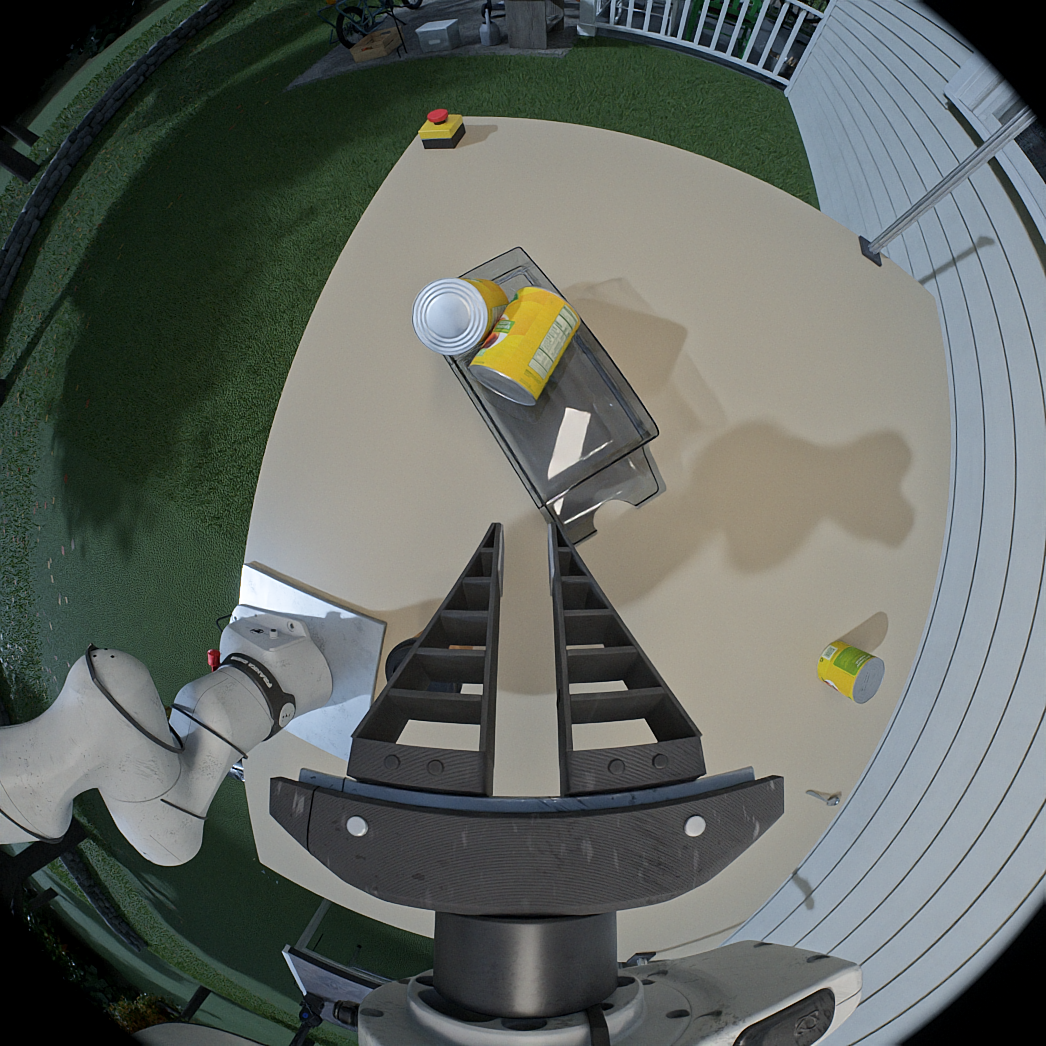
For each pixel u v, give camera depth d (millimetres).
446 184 509
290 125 1318
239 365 1296
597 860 62
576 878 59
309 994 501
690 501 486
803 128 1031
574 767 87
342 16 837
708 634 484
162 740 194
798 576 474
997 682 263
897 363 452
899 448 455
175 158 1440
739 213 474
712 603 484
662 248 486
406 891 55
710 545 484
